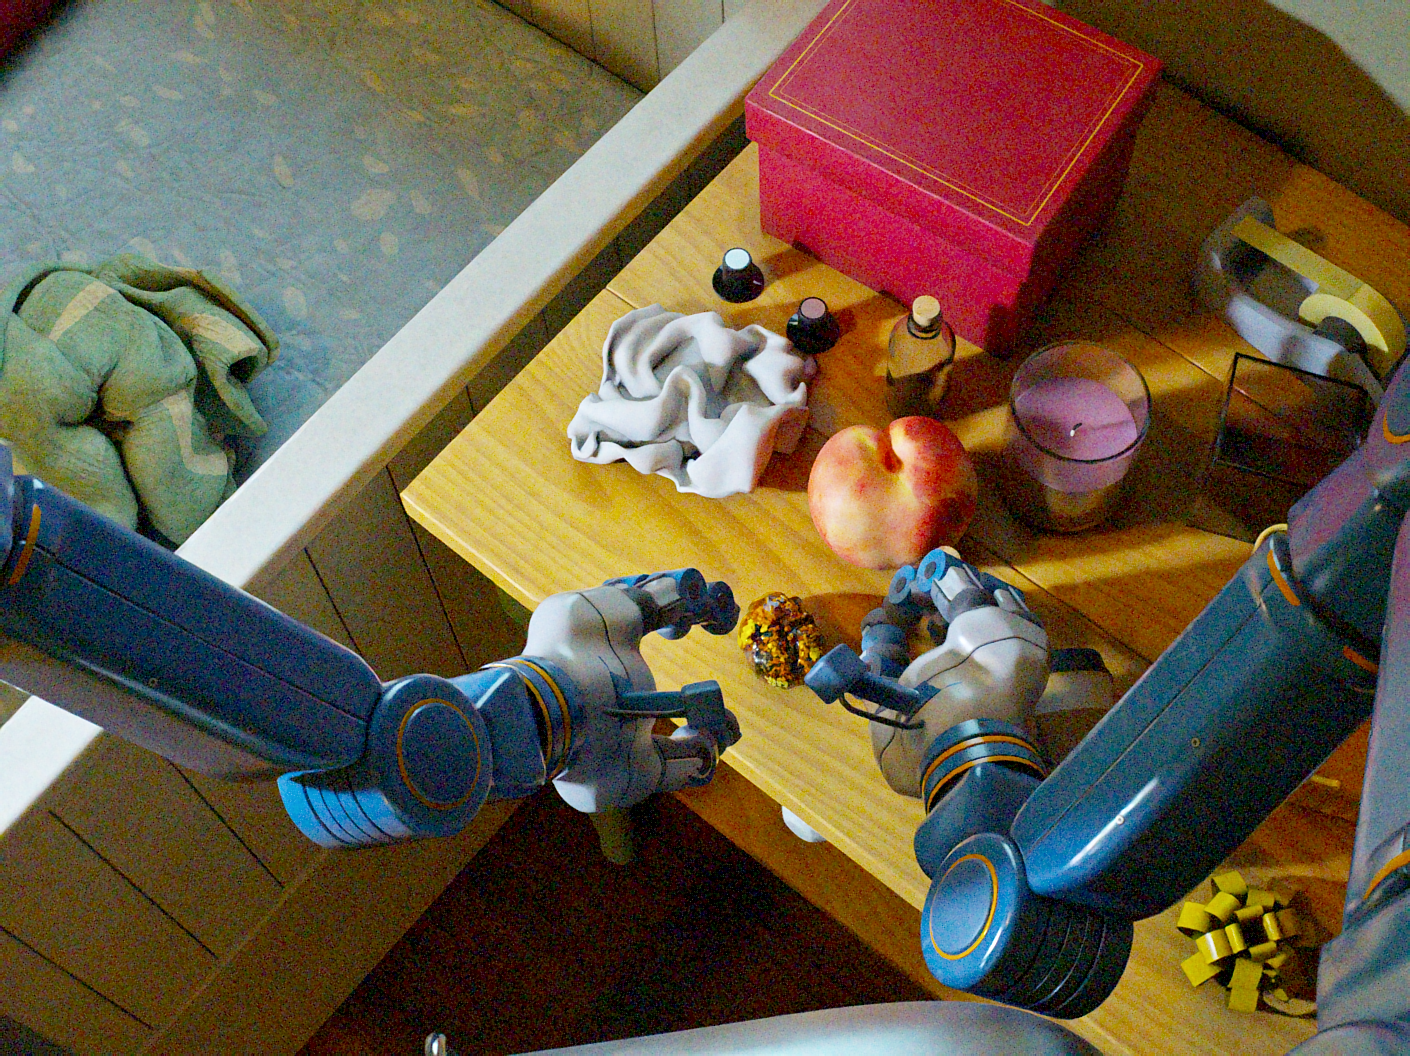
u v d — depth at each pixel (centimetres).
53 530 62.5
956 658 85.2
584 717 82.8
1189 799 68.1
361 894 154.9
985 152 101.6
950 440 99.9
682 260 115.1
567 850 176.0
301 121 152.2
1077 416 102.3
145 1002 131.8
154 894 123.1
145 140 152.4
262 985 148.5
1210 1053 90.5
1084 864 70.5
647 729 85.9
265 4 159.0
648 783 86.5
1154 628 101.7
